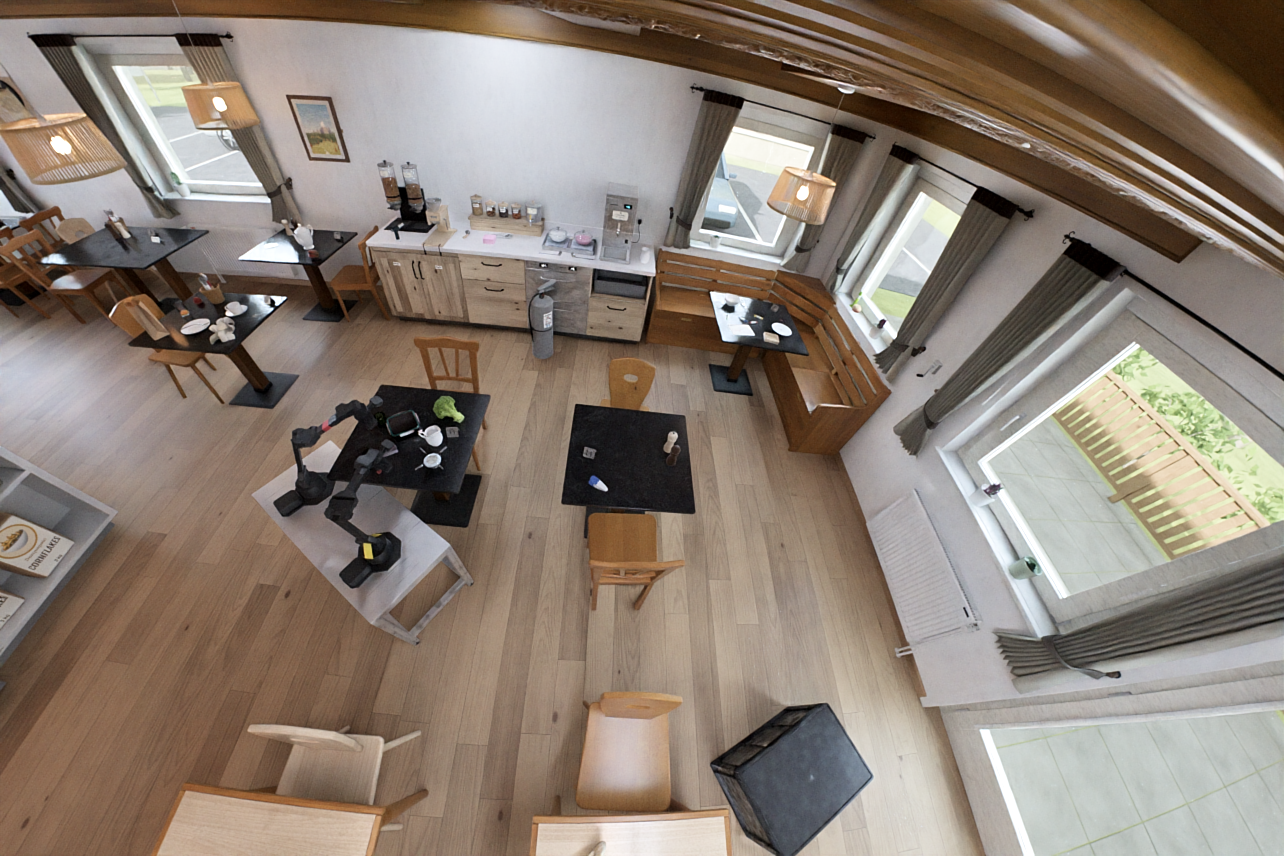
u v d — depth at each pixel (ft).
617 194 9.617
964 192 7.404
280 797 3.220
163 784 4.358
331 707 5.519
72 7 6.126
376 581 5.210
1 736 4.102
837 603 8.228
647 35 7.716
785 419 11.608
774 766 4.981
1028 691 4.905
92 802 3.999
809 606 8.098
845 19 1.446
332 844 3.083
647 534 7.073
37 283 10.648
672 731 6.207
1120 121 1.575
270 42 7.351
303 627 6.179
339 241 10.479
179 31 6.904
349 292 12.774
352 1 6.907
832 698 6.882
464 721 5.801
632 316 11.995
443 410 6.641
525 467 9.298
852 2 1.365
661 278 12.759
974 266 6.617
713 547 8.719
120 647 5.260
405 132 9.224
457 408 7.036
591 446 6.978
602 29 7.622
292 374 9.875
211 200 9.998
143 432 7.902
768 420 11.796
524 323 12.161
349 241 11.574
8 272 8.793
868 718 6.697
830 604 8.192
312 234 10.577
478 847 4.761
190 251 11.338
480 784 5.277
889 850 5.307
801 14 1.449
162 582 6.055
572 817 3.613
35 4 5.940
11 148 3.999
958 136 7.068
